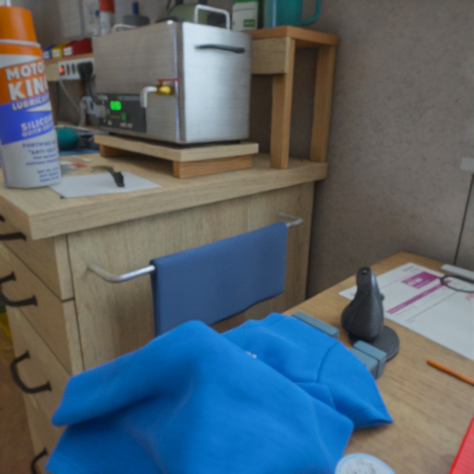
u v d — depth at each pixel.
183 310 0.617
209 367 0.295
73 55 1.384
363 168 0.836
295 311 0.562
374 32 0.759
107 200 0.545
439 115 0.705
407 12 0.709
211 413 0.282
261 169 0.794
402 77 0.739
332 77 0.835
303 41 0.762
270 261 0.745
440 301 0.597
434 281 0.662
